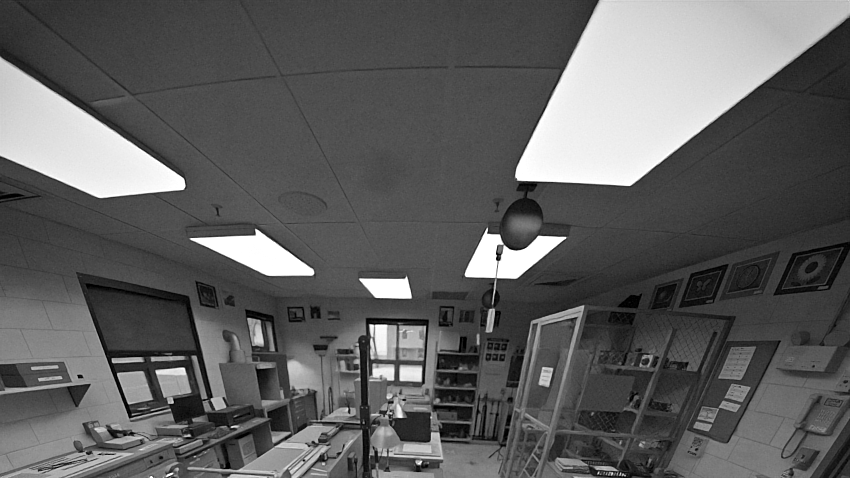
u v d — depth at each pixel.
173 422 3.017
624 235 1.912
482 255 2.310
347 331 5.039
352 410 3.784
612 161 1.080
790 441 1.621
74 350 2.049
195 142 1.147
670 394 2.548
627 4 0.540
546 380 2.675
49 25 0.636
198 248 2.472
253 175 1.403
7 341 1.667
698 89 0.720
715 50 0.606
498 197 1.558
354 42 0.739
